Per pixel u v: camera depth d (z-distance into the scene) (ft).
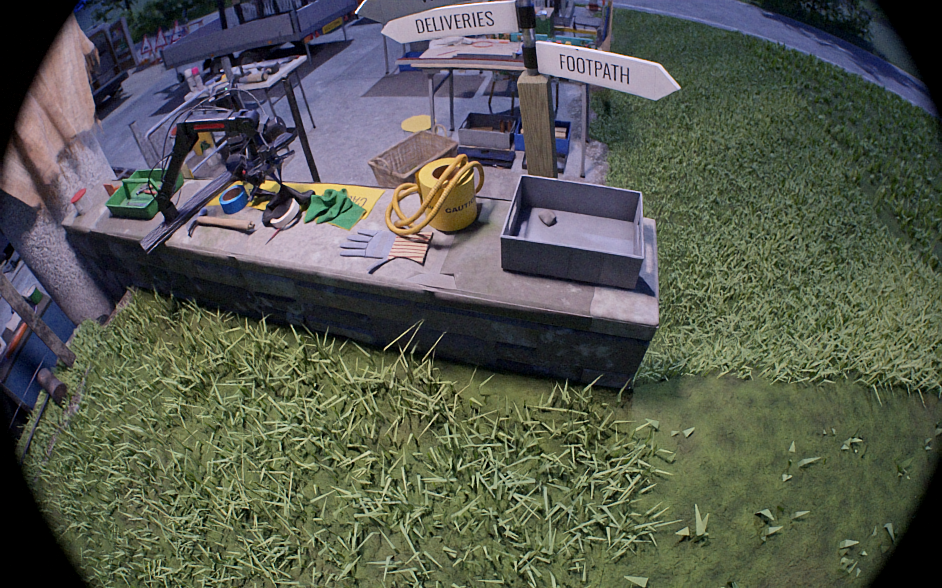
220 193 4.824
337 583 2.981
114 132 16.467
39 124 3.867
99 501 3.279
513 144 10.730
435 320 3.985
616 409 3.925
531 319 3.594
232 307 5.081
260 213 4.521
